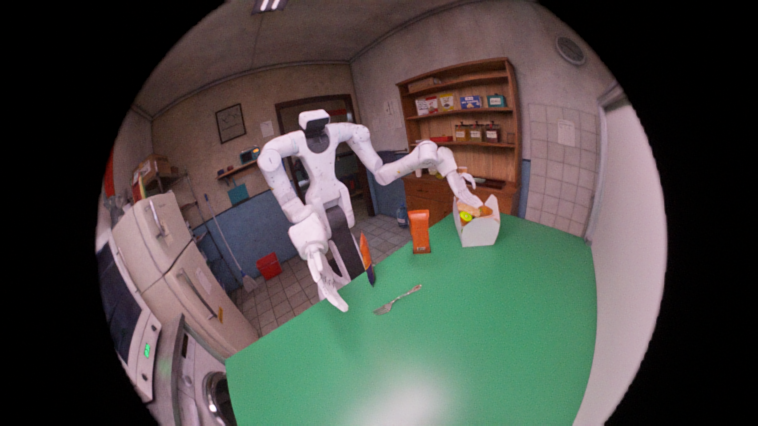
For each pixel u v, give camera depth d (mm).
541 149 969
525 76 718
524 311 416
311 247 374
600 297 289
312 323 543
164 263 433
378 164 949
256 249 2101
